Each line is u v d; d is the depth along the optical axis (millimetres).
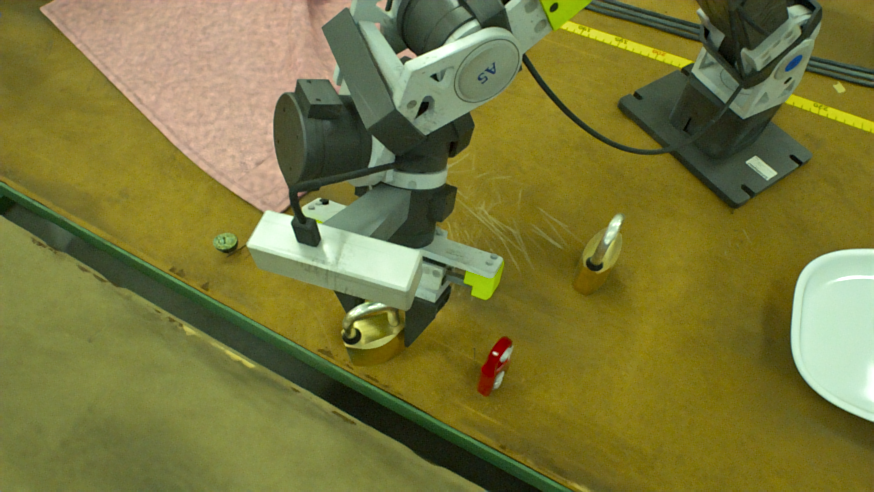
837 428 438
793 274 515
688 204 558
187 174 575
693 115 571
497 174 577
